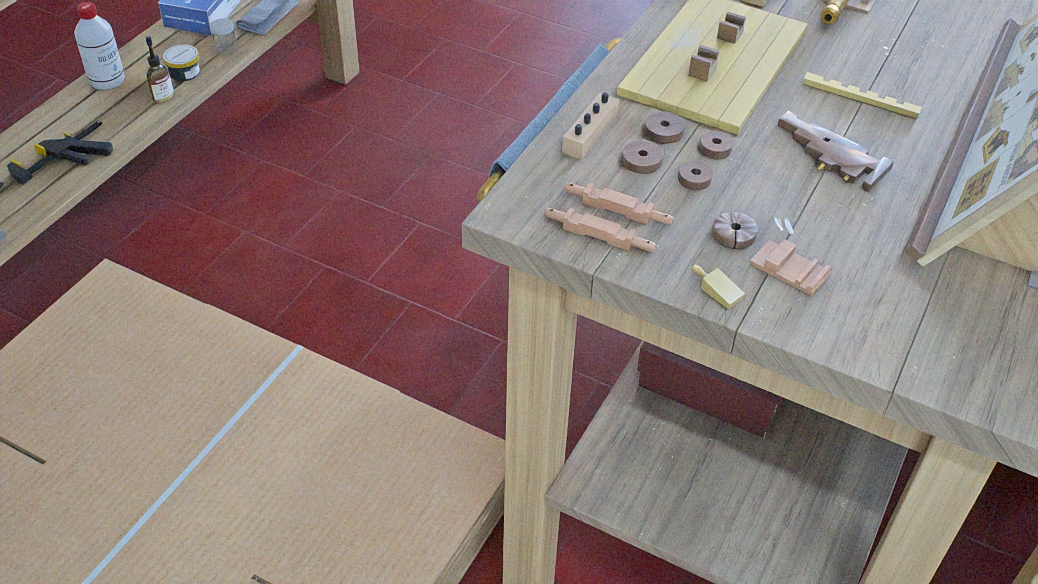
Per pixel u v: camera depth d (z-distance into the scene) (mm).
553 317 1228
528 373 1317
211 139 2505
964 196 1124
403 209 2358
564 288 1141
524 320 1256
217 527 1702
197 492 1744
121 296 2027
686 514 1458
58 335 1960
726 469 1508
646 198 1188
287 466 1781
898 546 1192
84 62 2251
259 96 2617
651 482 1491
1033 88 1178
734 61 1343
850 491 1488
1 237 1964
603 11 2896
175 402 1864
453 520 1719
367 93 2634
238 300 2169
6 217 2026
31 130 2197
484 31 2822
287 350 1947
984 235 1122
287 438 1819
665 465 1511
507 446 1441
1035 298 1097
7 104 2579
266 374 1909
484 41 2791
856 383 1027
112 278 2058
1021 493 1898
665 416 1568
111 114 2237
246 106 2590
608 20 2868
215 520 1710
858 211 1180
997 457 1001
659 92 1297
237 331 1975
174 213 2335
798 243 1144
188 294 2177
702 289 1095
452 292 2195
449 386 2033
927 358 1041
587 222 1136
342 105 2600
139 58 2375
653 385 1588
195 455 1792
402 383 2036
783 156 1240
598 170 1217
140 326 1979
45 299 2160
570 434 1964
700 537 1435
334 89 2642
